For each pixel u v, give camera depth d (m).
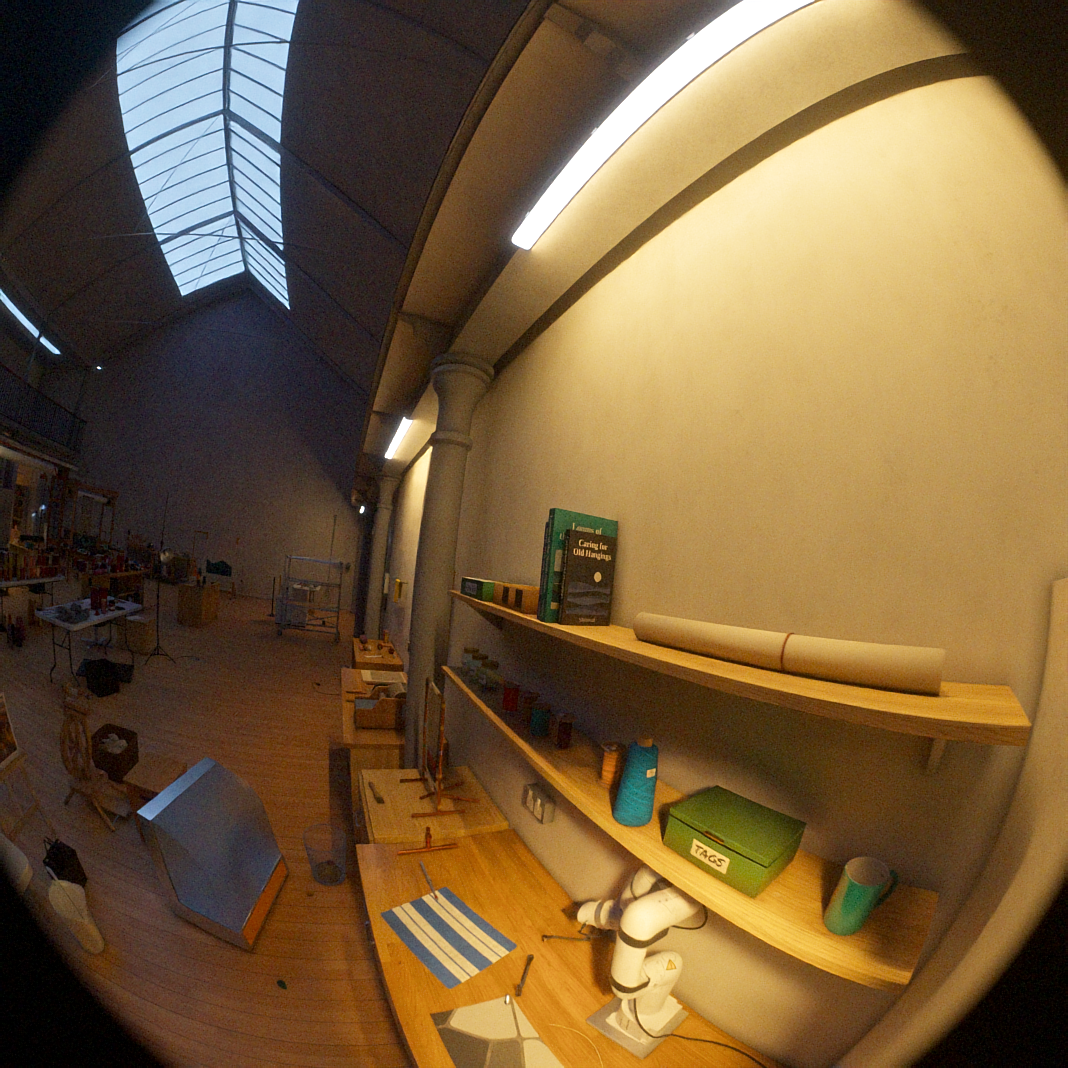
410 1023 0.411
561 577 1.011
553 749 0.979
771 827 0.463
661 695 0.881
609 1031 0.431
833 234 0.530
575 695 1.190
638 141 0.725
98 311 5.009
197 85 2.001
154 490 8.378
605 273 1.344
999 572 0.271
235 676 4.044
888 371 0.465
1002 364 0.247
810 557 0.603
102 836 0.695
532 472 1.678
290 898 1.242
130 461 7.815
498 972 0.642
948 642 0.341
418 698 1.928
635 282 1.169
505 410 2.080
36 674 1.265
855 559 0.521
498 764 1.606
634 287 1.172
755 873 0.390
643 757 0.646
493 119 0.854
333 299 8.057
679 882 0.459
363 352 9.574
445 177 1.143
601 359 1.308
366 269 6.487
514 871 1.117
